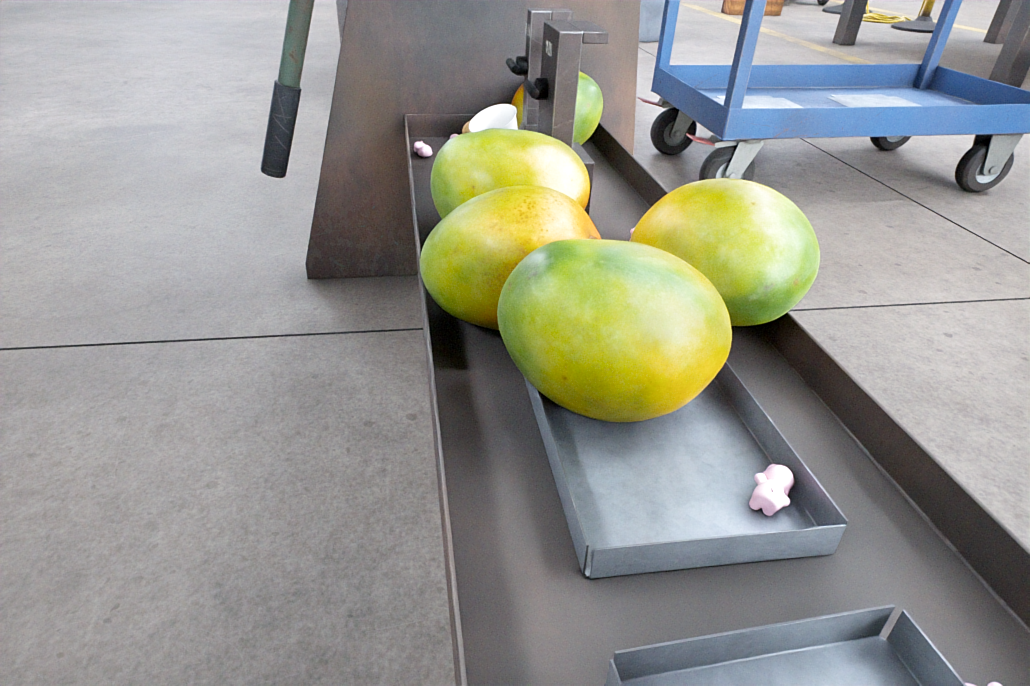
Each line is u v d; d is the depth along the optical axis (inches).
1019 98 64.17
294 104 32.37
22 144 66.48
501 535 15.41
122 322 40.15
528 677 12.62
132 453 30.86
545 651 13.06
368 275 46.09
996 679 13.04
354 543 26.96
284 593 24.94
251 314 41.48
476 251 19.66
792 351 21.55
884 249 53.31
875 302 45.82
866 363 39.44
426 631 23.83
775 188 64.55
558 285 15.59
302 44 31.09
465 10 38.09
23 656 22.70
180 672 22.35
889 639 13.45
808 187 65.09
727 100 54.83
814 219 58.18
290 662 22.73
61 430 32.02
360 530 27.53
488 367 21.04
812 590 14.51
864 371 38.73
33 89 84.01
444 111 40.90
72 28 119.90
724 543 14.44
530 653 13.02
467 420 18.82
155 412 33.34
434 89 40.13
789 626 12.70
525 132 25.25
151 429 32.28
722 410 19.51
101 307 41.50
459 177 24.57
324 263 45.11
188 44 113.31
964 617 14.14
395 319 41.63
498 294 20.00
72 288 43.32
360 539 27.14
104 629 23.56
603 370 15.89
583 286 15.54
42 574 25.36
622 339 15.59
